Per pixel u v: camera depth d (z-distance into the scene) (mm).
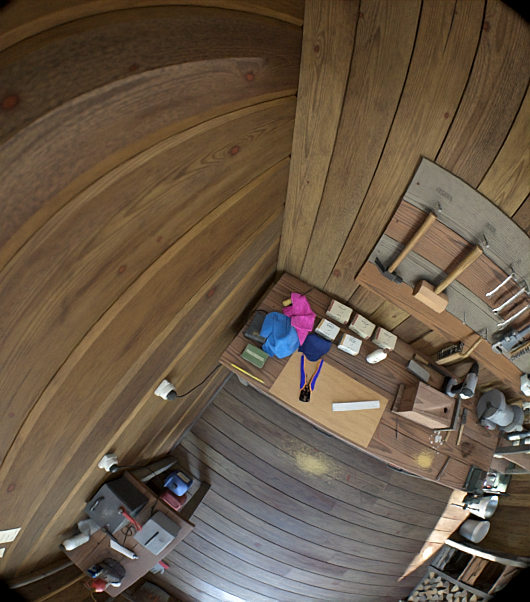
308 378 935
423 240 583
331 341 1015
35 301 225
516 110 135
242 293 1007
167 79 215
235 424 1581
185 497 1207
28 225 176
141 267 408
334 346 1012
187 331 720
